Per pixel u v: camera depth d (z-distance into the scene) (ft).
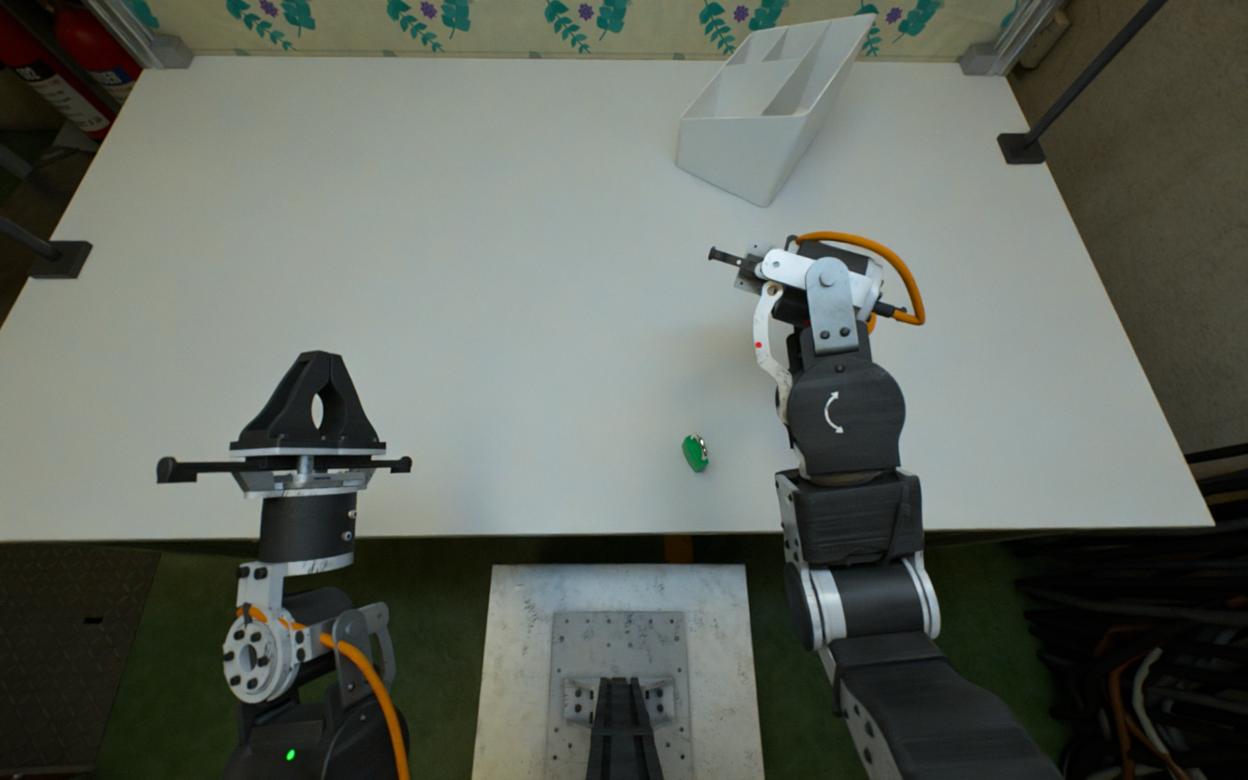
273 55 2.871
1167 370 3.679
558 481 1.932
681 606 2.709
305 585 4.136
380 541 4.285
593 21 2.722
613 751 1.404
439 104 2.741
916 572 1.030
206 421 2.001
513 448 1.980
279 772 0.944
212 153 2.568
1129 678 3.283
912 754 0.714
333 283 2.270
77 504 1.864
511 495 1.907
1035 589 4.004
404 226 2.405
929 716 0.763
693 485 1.935
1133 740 3.814
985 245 2.426
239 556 3.338
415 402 2.049
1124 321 3.978
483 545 4.287
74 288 2.234
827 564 1.024
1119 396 2.120
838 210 2.496
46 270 2.222
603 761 1.417
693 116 2.462
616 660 2.573
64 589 4.092
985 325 2.246
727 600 2.725
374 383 2.079
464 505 1.889
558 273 2.314
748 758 2.445
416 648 3.969
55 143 5.063
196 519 1.850
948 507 1.920
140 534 1.826
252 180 2.502
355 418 1.199
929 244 2.422
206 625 4.006
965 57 2.897
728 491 1.929
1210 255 3.401
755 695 2.551
